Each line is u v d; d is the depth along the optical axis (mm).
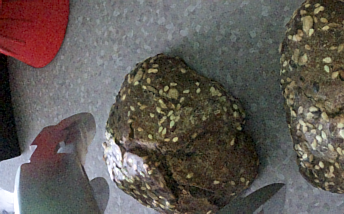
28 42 261
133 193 201
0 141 338
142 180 188
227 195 183
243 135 180
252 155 177
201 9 192
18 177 116
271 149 180
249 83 182
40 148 150
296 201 174
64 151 160
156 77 191
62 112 293
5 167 411
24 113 342
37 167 122
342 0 131
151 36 218
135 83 196
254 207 130
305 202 171
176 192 180
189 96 184
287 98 146
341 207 157
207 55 195
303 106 134
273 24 167
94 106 263
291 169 174
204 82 190
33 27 253
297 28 138
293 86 140
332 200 160
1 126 341
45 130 180
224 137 176
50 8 255
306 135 138
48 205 100
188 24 199
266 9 168
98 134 266
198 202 180
